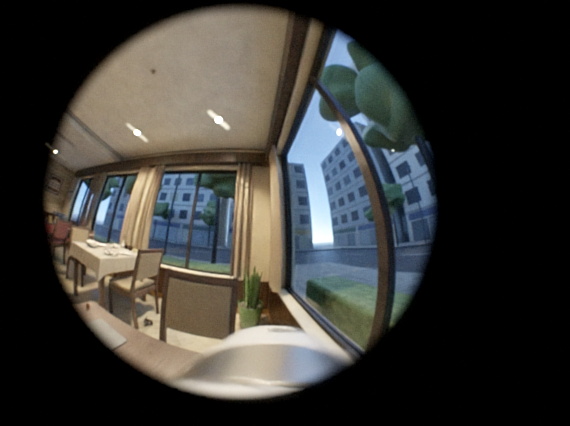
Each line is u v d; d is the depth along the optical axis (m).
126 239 1.723
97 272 0.674
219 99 1.355
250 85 1.159
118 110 1.238
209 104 1.425
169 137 1.997
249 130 1.871
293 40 0.468
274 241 1.254
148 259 1.095
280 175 1.664
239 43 0.703
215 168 2.239
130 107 1.258
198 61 0.865
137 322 0.736
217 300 0.533
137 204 1.989
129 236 1.770
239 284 1.569
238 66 0.942
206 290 0.555
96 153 1.908
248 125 1.773
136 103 1.224
